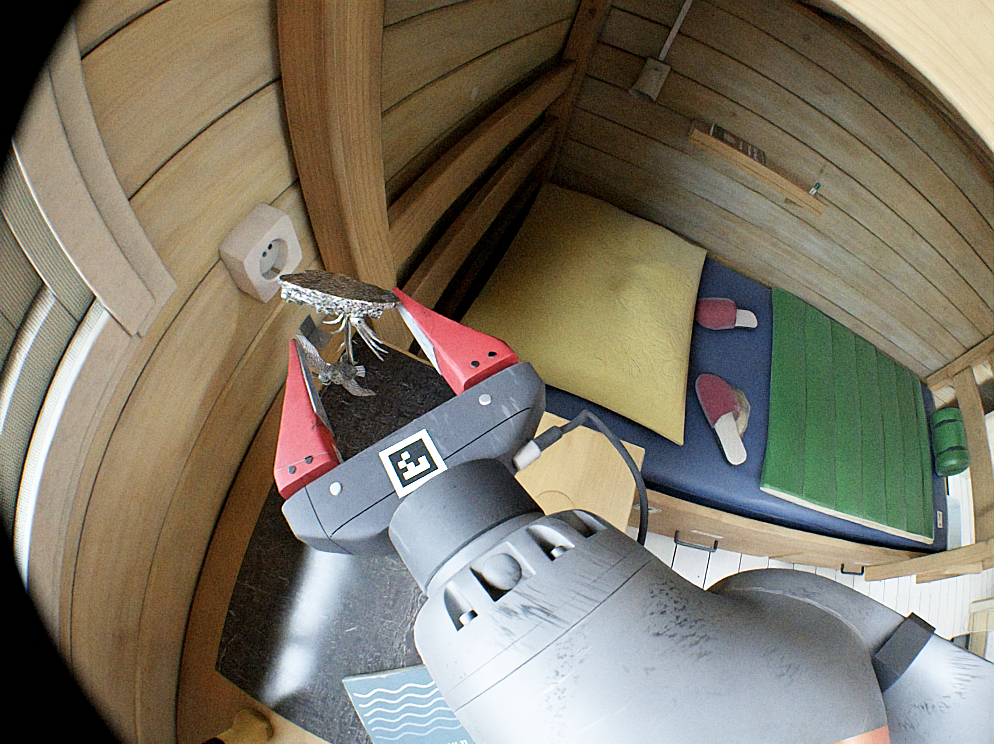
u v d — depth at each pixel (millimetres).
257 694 180
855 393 1194
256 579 258
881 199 1002
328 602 285
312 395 173
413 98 416
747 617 107
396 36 305
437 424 166
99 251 75
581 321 824
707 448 933
